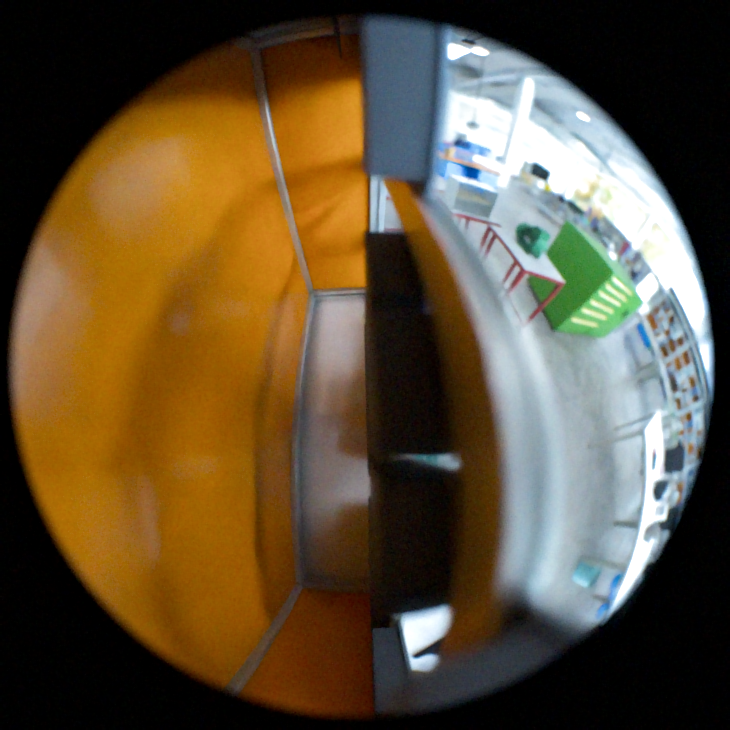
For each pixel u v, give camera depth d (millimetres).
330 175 330
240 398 278
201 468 168
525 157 6164
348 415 559
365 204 411
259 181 248
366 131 62
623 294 696
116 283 66
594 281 837
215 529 155
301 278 603
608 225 2905
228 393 247
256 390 333
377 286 131
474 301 60
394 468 149
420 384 102
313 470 496
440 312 93
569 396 1261
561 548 645
